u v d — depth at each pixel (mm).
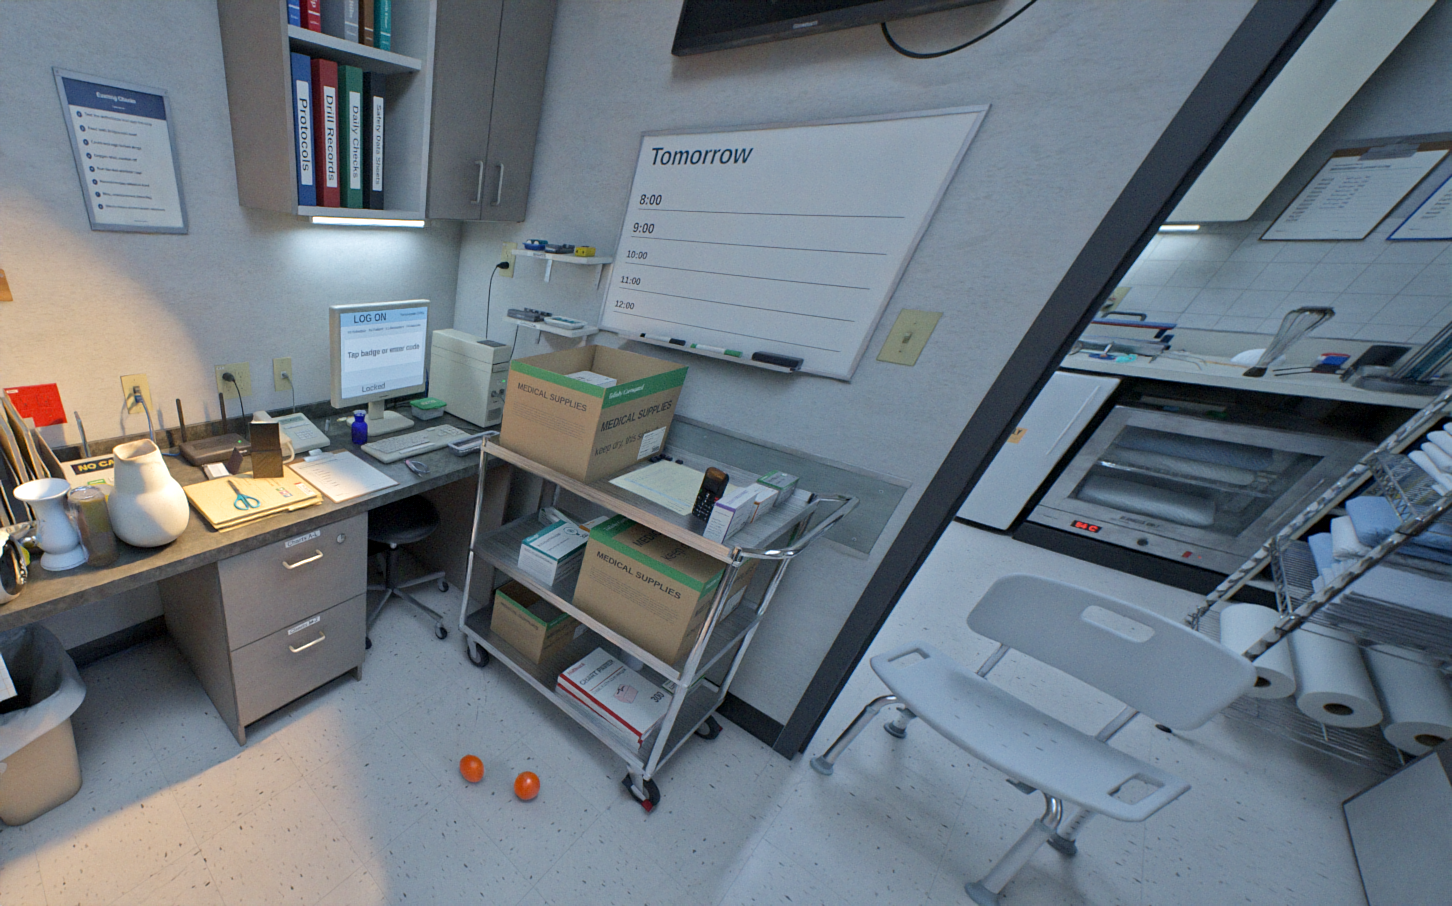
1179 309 2973
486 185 1786
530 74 1726
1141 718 2076
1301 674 1992
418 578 2321
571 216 1842
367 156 1543
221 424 1867
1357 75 2414
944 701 1571
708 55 1459
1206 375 2595
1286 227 2741
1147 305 3030
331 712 1831
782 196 1407
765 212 1440
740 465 1651
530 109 1778
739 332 1552
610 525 1482
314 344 1989
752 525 1317
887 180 1267
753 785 1705
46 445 1436
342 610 1709
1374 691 1971
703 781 1703
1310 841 1732
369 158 1539
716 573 1312
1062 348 1193
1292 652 2106
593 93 1691
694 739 1833
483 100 1656
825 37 1295
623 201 1704
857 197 1308
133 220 1497
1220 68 981
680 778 1705
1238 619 2197
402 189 1718
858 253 1331
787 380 1509
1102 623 2541
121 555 1267
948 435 1311
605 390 1321
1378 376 2447
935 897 1480
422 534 1977
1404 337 2650
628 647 1449
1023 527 3111
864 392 1398
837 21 1213
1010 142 1145
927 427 1333
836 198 1335
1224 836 1715
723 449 1675
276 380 1946
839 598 1564
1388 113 2567
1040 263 1154
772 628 1722
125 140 1423
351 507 1546
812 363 1449
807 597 1623
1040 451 2980
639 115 1611
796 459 1540
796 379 1493
